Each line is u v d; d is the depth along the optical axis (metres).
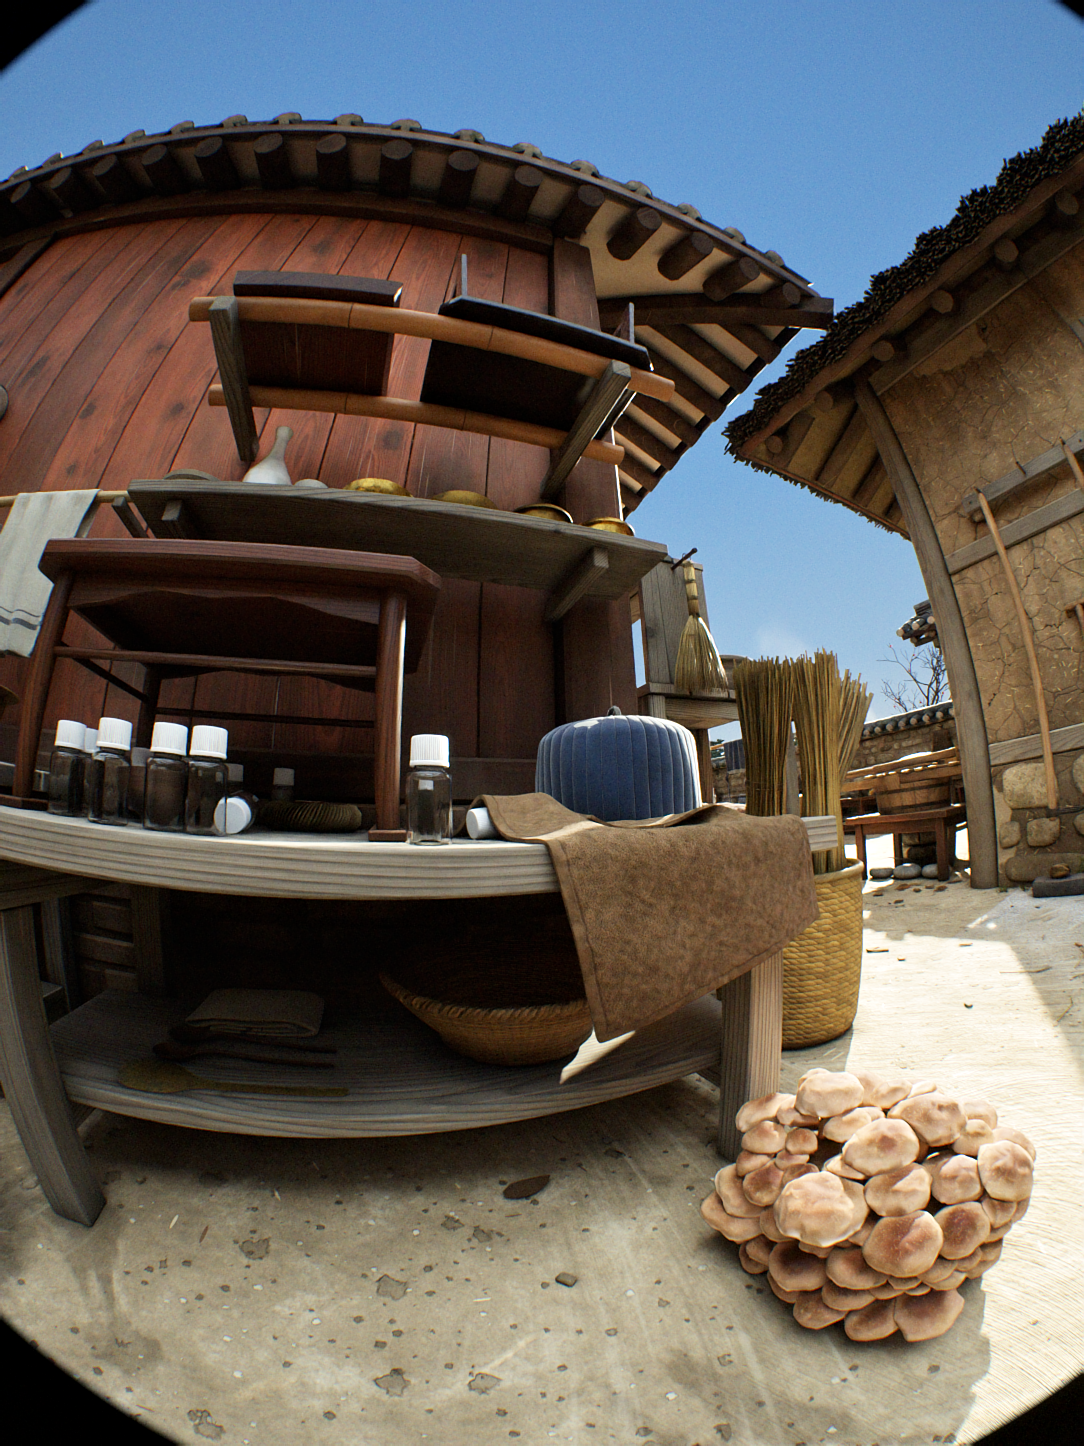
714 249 1.620
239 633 0.565
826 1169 0.251
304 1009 0.531
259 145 0.807
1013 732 1.433
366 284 0.649
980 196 0.807
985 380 1.402
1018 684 1.422
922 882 1.838
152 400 0.842
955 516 1.672
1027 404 1.240
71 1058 0.245
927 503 1.805
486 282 1.379
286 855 0.306
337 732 0.894
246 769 0.757
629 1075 0.442
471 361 0.861
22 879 0.236
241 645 0.607
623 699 1.083
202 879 0.275
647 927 0.389
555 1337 0.166
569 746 0.653
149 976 0.492
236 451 0.921
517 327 0.786
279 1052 0.429
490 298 1.360
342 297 0.650
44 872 0.273
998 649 1.510
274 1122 0.295
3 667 0.591
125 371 0.813
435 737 0.395
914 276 1.261
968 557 1.618
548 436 1.044
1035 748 1.327
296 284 0.598
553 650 1.121
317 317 0.641
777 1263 0.186
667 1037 0.534
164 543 0.365
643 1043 0.523
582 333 0.806
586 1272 0.252
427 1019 0.446
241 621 0.530
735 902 0.431
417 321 0.702
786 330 2.061
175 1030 0.393
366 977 0.735
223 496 0.618
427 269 1.301
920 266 1.222
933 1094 0.246
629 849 0.403
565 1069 0.464
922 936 1.130
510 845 0.384
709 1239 0.282
